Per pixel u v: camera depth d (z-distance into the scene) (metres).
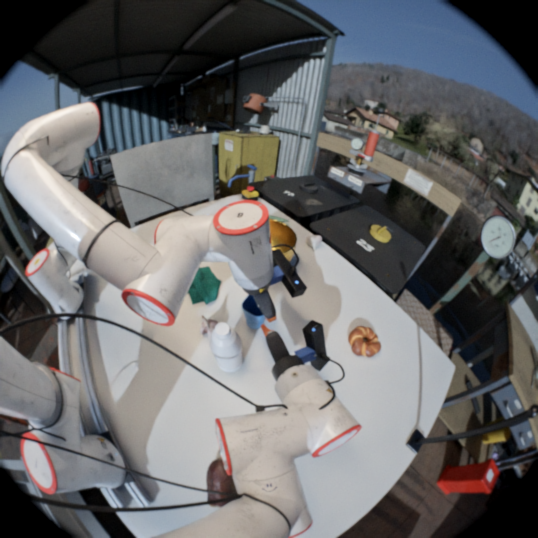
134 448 0.240
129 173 0.887
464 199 12.137
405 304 1.173
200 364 0.433
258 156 1.854
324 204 1.188
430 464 0.495
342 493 0.206
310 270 0.702
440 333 0.999
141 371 0.387
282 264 0.407
